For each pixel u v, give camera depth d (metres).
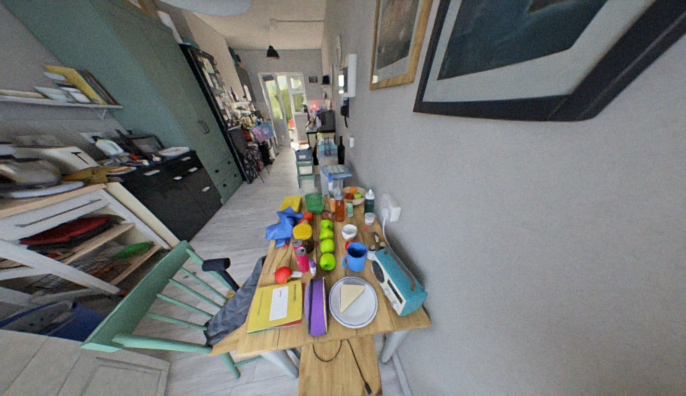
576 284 0.259
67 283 1.476
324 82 2.841
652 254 0.212
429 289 0.598
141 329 1.309
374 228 1.001
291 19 3.177
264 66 5.059
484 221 0.368
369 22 0.955
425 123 0.532
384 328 0.568
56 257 1.290
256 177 3.681
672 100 0.200
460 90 0.394
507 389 0.380
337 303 0.634
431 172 0.523
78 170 1.433
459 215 0.431
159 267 0.690
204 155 2.425
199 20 3.220
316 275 0.751
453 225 0.454
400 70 0.645
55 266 1.212
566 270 0.265
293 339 0.555
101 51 1.726
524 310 0.320
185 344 0.692
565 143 0.254
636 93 0.214
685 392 0.218
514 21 0.301
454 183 0.438
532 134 0.284
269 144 4.525
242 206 2.718
